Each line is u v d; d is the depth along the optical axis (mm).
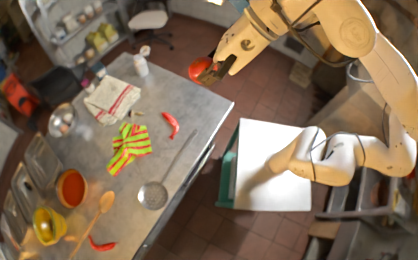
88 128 584
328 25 139
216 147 1529
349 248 646
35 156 489
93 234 420
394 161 218
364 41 116
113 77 705
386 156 248
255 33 197
